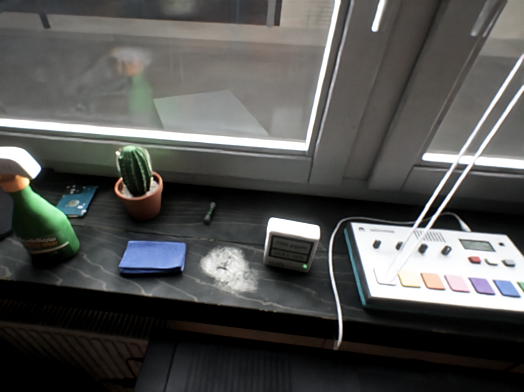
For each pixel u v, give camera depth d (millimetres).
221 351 496
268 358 490
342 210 643
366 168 615
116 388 1019
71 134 625
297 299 481
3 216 570
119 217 608
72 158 657
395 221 622
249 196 669
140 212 577
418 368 475
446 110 505
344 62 464
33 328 734
